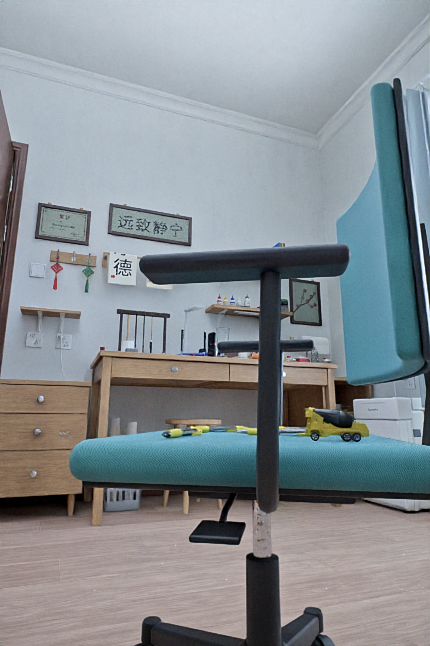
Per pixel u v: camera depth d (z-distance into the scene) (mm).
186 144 3027
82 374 2439
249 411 2757
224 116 3155
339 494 438
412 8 2347
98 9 2366
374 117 533
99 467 468
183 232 2858
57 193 2616
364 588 1135
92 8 2360
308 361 2331
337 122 3205
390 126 523
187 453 457
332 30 2484
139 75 2823
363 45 2583
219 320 2816
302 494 445
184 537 1601
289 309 3036
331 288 3147
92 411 2345
